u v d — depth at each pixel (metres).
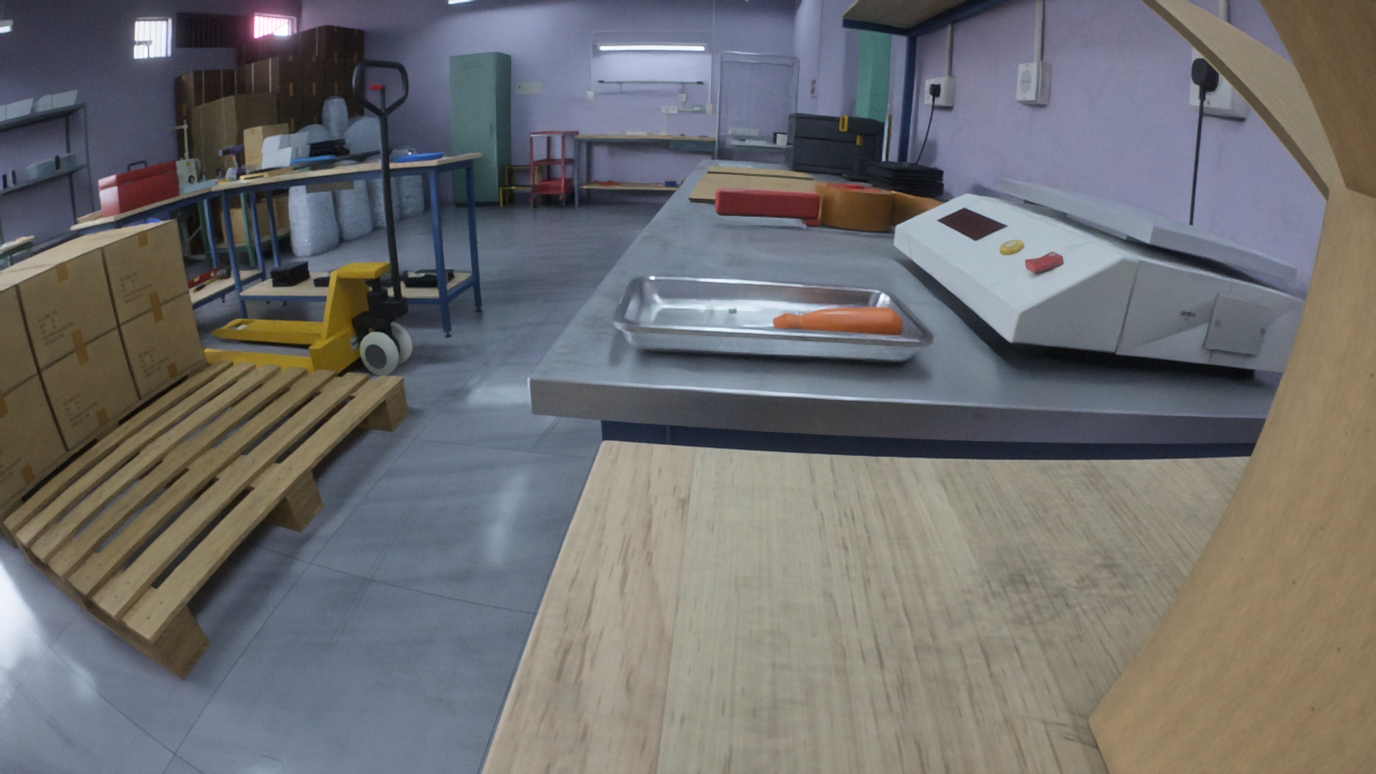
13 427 0.801
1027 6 0.929
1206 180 0.509
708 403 0.271
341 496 1.337
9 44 1.475
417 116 6.101
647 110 5.988
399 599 1.047
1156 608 0.129
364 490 1.375
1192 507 0.174
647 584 0.153
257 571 1.027
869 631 0.137
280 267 2.495
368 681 0.841
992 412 0.263
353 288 1.991
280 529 1.175
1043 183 0.965
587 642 0.132
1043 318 0.300
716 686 0.121
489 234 4.586
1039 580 0.149
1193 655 0.071
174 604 0.727
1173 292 0.283
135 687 0.623
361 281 2.043
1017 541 0.167
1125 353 0.304
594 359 0.295
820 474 0.206
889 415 0.267
